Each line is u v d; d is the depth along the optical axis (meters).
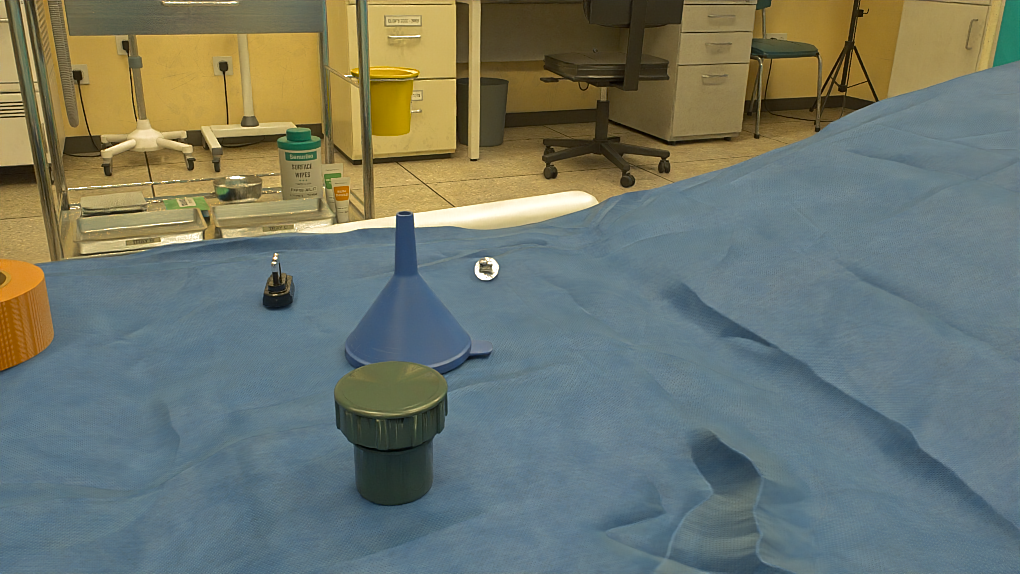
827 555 0.430
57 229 1.779
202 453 0.523
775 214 0.851
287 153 2.203
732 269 0.771
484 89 4.067
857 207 0.825
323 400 0.571
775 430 0.558
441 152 3.897
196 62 3.928
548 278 0.791
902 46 4.493
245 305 0.721
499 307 0.729
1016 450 0.505
